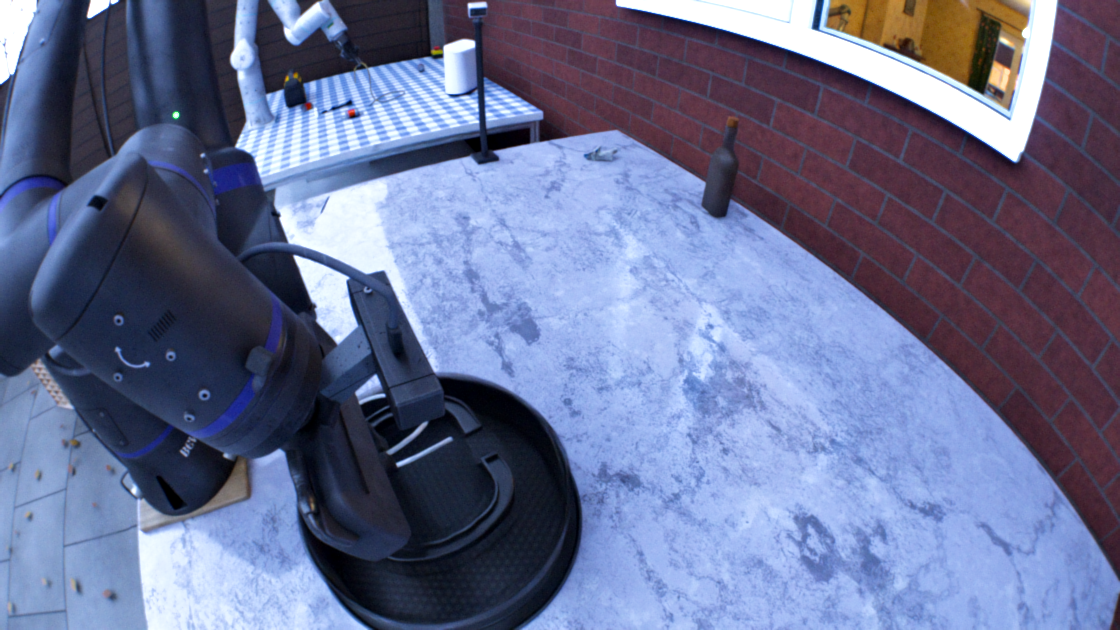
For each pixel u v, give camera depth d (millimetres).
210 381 173
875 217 816
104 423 308
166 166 184
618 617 403
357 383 278
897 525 458
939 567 403
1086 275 409
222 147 376
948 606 359
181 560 377
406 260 831
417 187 1053
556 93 1823
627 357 671
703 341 700
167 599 331
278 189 2299
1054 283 480
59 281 96
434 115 1733
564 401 609
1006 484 473
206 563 385
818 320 746
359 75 2426
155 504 390
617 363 662
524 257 846
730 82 1033
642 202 1021
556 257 849
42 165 153
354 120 1733
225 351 178
